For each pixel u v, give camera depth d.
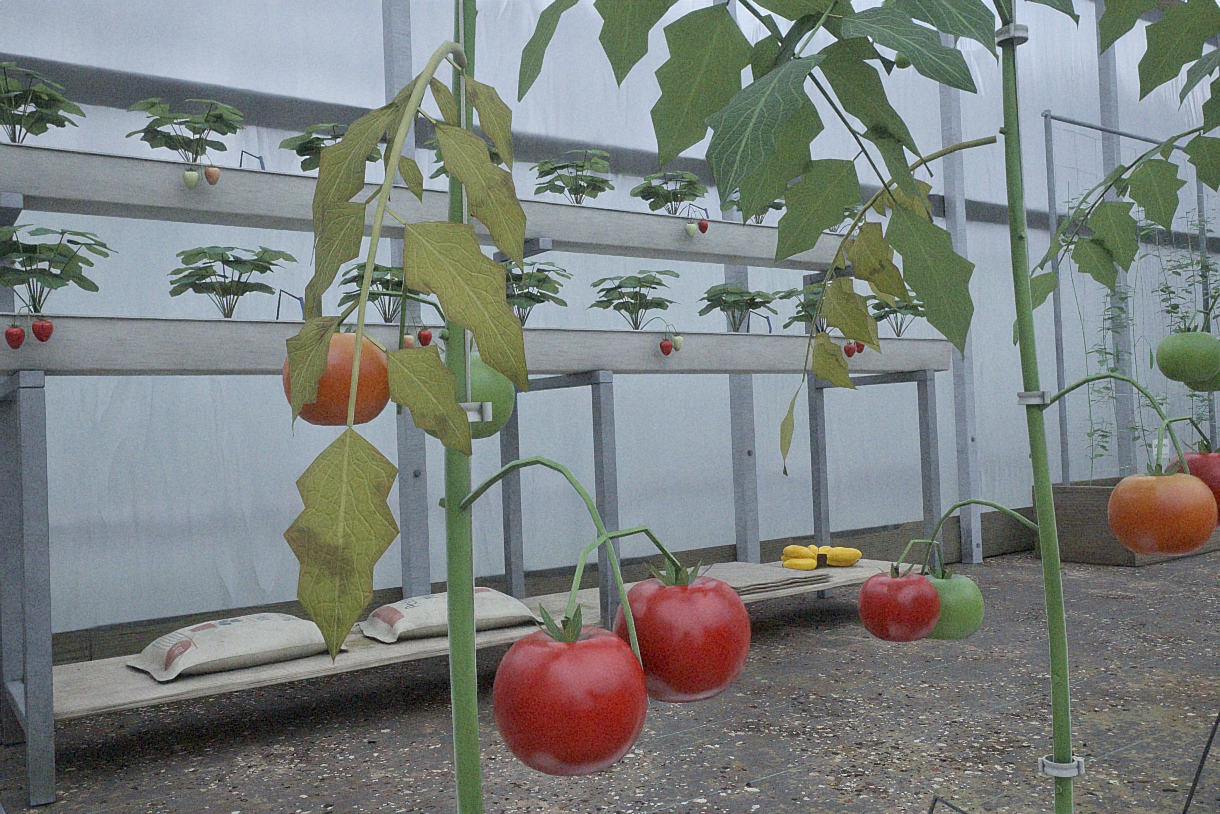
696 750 1.926
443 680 2.558
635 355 2.560
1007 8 0.861
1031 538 4.535
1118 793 1.626
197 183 2.175
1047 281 1.512
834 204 0.778
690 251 3.008
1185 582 3.553
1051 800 1.608
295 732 2.152
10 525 2.157
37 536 1.780
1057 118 4.281
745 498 3.513
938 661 2.550
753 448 3.542
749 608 3.388
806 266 3.367
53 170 2.065
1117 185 1.384
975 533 4.215
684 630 0.474
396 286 2.341
